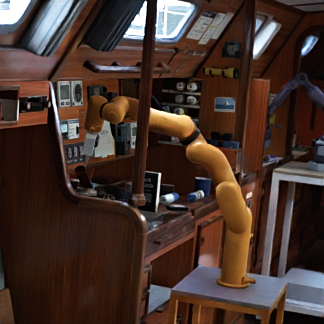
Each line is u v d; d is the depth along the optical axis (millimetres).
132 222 2857
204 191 4206
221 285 3282
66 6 2434
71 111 3658
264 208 4979
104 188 3688
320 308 4849
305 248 6646
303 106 6849
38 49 2495
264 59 5373
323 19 5361
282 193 5414
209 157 3206
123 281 2899
